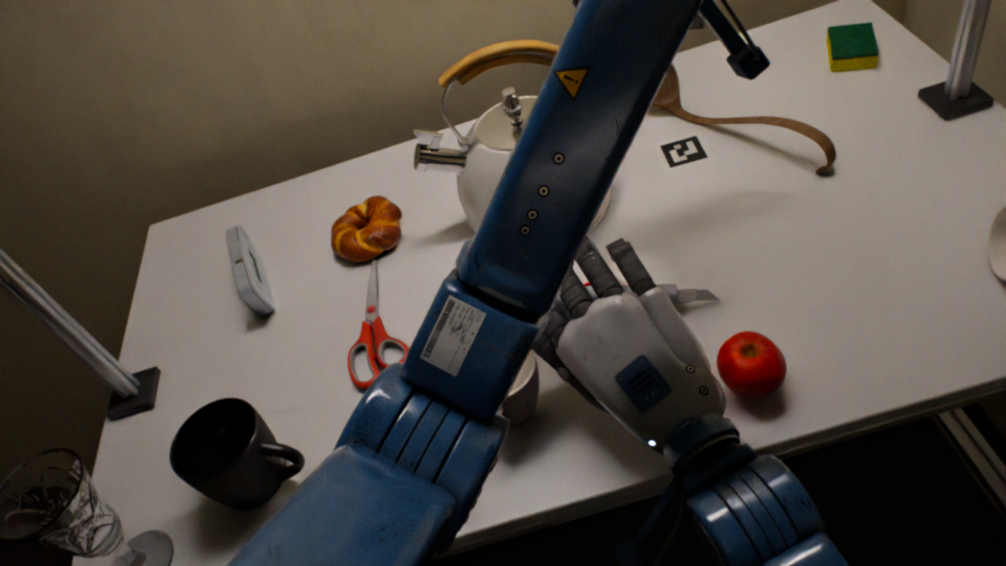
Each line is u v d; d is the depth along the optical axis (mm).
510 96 878
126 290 1449
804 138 959
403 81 1229
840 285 795
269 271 1052
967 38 860
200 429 793
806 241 846
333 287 996
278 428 859
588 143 490
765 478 566
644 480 705
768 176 930
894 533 1319
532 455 752
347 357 892
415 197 1081
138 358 1000
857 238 831
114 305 1471
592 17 467
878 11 1097
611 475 717
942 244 797
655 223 925
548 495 719
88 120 1190
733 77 1080
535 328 526
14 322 1461
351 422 524
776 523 549
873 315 761
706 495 578
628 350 645
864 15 1100
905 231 821
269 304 975
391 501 448
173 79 1164
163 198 1315
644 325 646
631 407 642
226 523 791
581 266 702
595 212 508
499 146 888
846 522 1352
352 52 1180
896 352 727
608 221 948
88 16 1078
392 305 945
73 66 1125
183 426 774
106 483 869
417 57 1203
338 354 912
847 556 1313
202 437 797
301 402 876
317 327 953
